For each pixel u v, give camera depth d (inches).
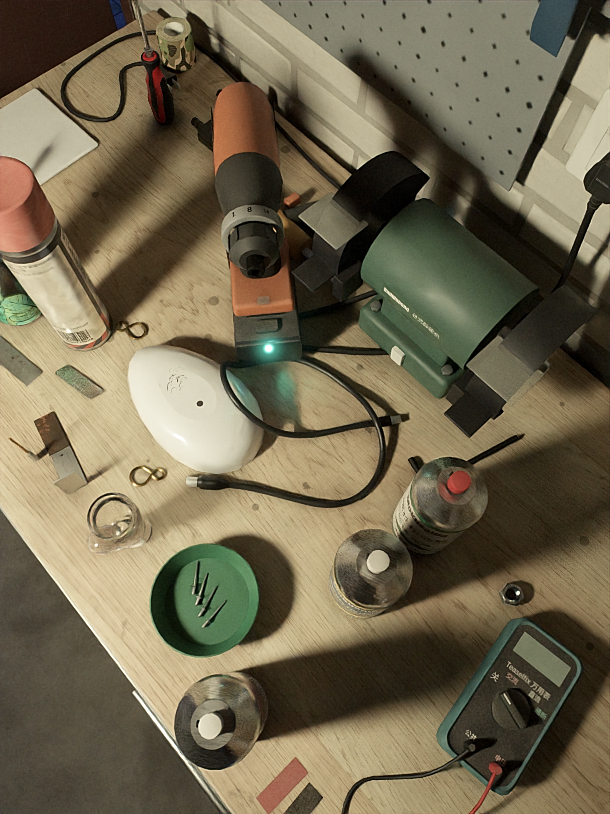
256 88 22.97
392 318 28.42
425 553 25.70
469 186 28.73
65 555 26.47
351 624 25.49
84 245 32.31
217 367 28.07
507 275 23.99
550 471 27.93
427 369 27.92
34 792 52.39
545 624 25.53
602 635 25.38
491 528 26.98
